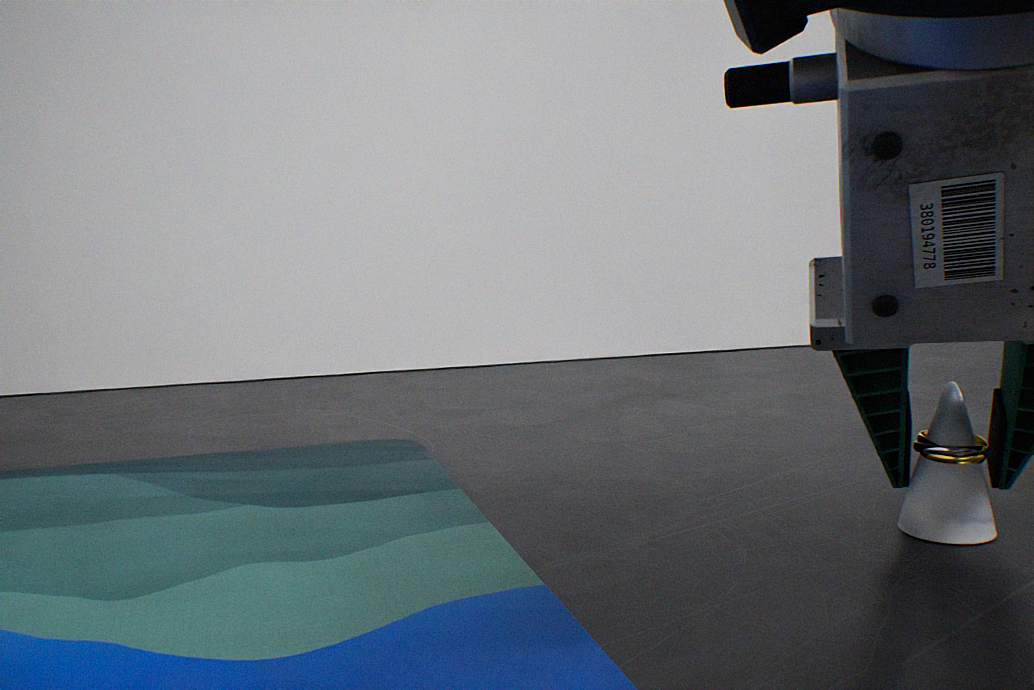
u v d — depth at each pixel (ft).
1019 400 0.923
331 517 1.084
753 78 0.764
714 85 2.266
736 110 2.289
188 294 1.996
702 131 2.271
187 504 1.144
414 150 2.089
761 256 2.355
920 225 0.719
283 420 1.643
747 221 2.333
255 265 2.026
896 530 1.023
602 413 1.650
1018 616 0.803
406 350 2.138
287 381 2.038
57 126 1.890
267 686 0.694
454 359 2.171
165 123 1.944
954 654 0.737
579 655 0.733
